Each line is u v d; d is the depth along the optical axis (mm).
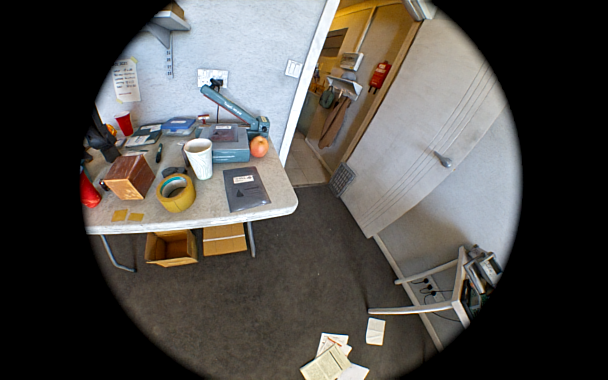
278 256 898
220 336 399
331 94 1596
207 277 622
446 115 539
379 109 1003
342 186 1456
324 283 828
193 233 782
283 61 533
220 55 401
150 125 399
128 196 188
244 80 539
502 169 314
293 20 381
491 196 381
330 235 1167
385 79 910
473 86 335
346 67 1295
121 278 318
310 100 2265
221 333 414
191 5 184
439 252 675
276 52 486
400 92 793
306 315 631
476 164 466
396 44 742
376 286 873
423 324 593
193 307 457
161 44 236
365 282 889
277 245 960
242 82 542
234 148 398
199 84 443
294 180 1575
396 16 602
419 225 857
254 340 442
